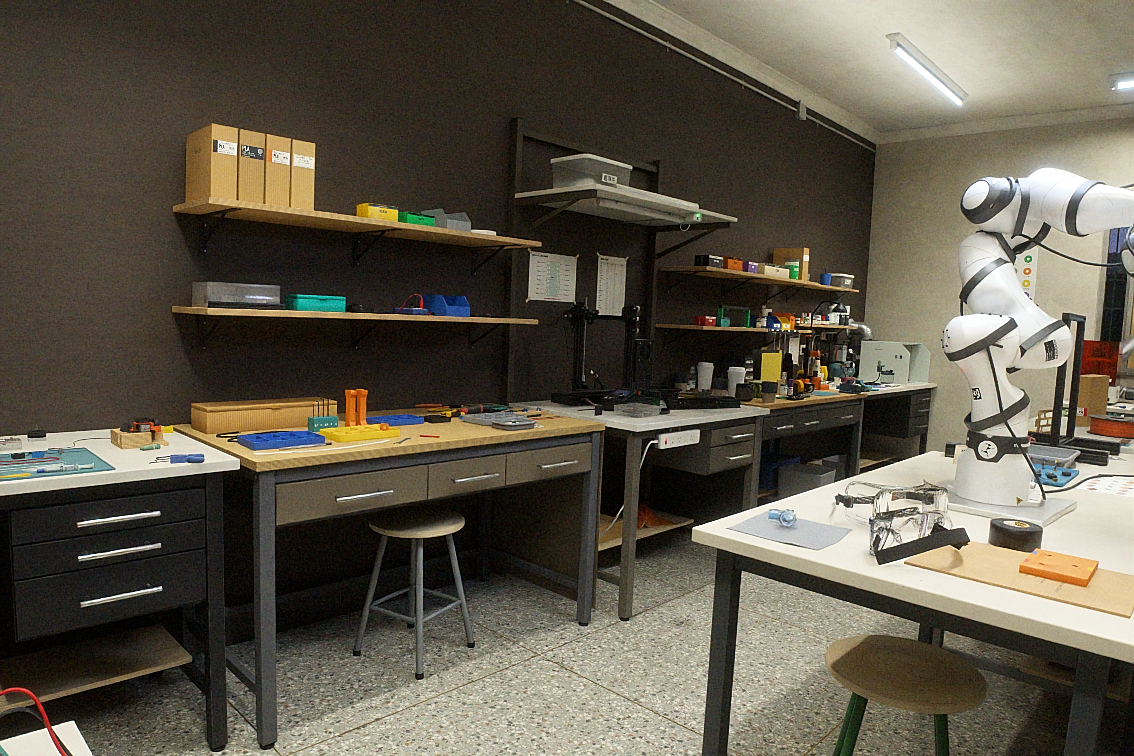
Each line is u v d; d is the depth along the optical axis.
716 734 1.288
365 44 2.532
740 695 2.220
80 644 1.969
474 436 2.235
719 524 1.299
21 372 1.899
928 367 5.484
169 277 2.150
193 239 2.189
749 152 4.391
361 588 2.733
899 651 1.523
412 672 2.279
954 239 5.360
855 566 1.093
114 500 1.582
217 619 1.772
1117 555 1.182
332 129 2.478
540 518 2.892
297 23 2.350
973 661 2.180
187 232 2.175
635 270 3.716
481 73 2.906
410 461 2.076
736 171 4.306
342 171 2.520
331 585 2.582
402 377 2.779
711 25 3.774
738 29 3.806
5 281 1.853
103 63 1.964
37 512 1.476
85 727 1.858
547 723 2.024
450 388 2.948
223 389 2.299
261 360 2.379
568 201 3.065
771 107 4.531
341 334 2.579
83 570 1.548
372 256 2.638
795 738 1.989
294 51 2.353
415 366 2.817
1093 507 1.524
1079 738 0.897
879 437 5.810
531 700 2.145
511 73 3.017
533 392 3.282
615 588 3.086
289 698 2.081
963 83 4.401
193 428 2.128
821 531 1.274
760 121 4.451
